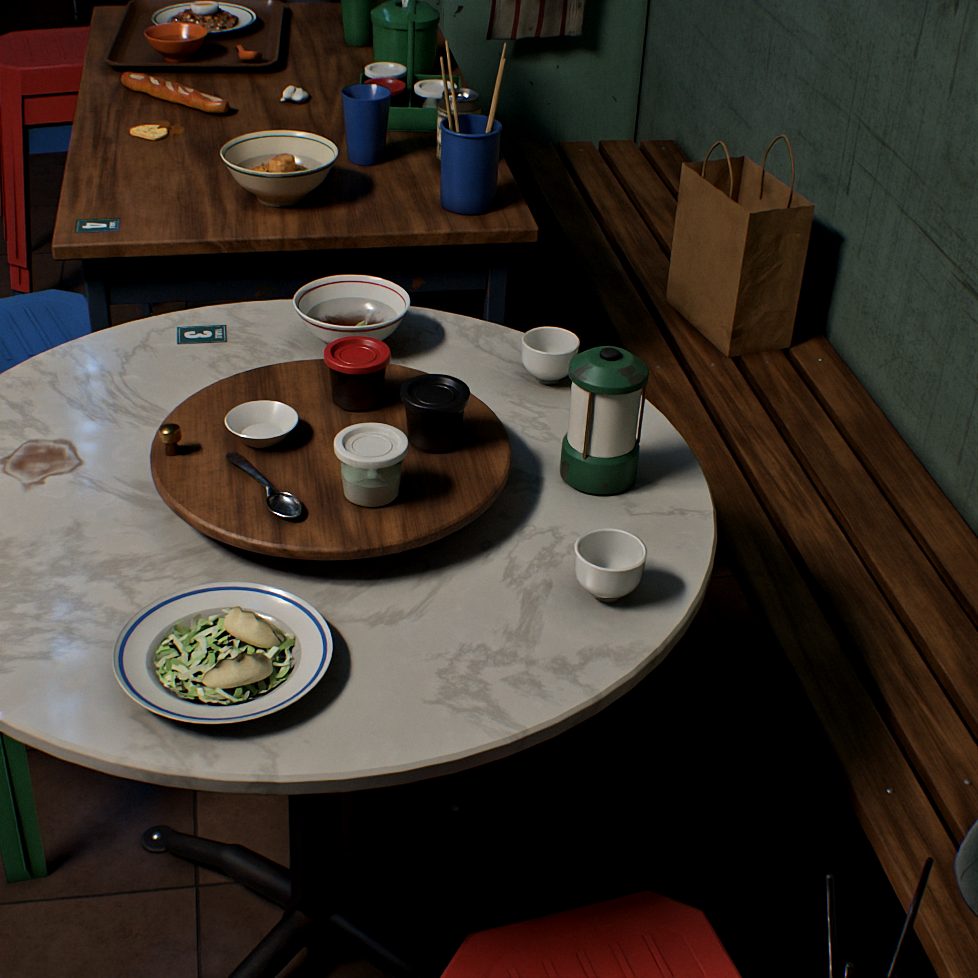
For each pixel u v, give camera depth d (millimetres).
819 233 2529
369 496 1413
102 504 1488
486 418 1573
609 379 1471
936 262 2117
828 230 2490
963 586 1938
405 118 2395
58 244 1996
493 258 2163
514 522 1496
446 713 1255
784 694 2414
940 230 2099
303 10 2964
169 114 2432
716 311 2446
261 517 1402
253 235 2046
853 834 2159
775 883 2074
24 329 2411
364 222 2099
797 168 2606
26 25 5246
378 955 1845
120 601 1360
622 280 2663
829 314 2509
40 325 2425
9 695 1245
